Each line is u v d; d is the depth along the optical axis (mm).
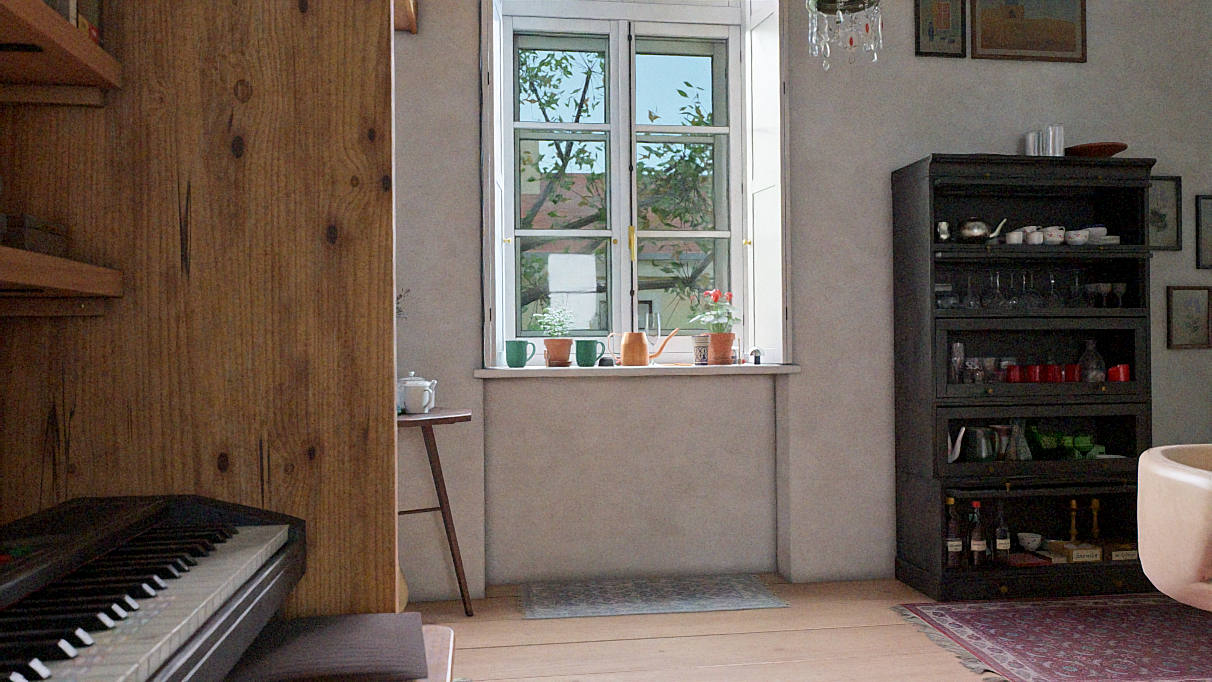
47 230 1163
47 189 1244
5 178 1237
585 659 2683
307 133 1294
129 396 1257
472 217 3362
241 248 1280
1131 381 3410
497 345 3344
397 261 3322
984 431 3427
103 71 1194
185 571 917
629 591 3403
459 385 3350
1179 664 2573
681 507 3650
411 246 3329
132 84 1261
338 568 1295
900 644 2790
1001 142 3668
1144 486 2212
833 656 2688
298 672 1003
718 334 3511
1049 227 3572
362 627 1139
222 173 1277
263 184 1285
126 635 713
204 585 863
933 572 3288
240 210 1280
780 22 3475
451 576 3340
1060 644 2754
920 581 3370
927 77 3625
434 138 3345
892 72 3603
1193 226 3789
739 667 2604
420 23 3341
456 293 3351
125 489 1255
